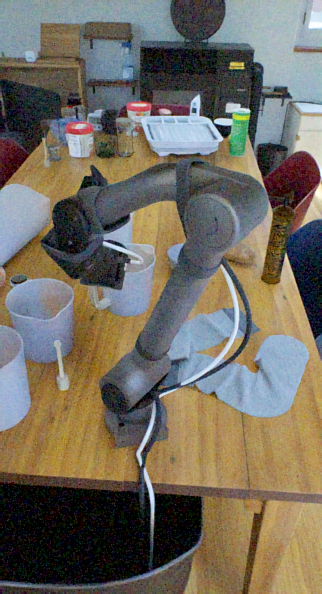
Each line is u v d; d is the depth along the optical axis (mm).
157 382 779
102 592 566
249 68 3205
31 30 3438
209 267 521
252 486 698
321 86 3660
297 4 3343
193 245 498
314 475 716
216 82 3261
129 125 1794
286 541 933
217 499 1481
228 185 468
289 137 3709
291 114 3667
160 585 635
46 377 870
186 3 3132
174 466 722
